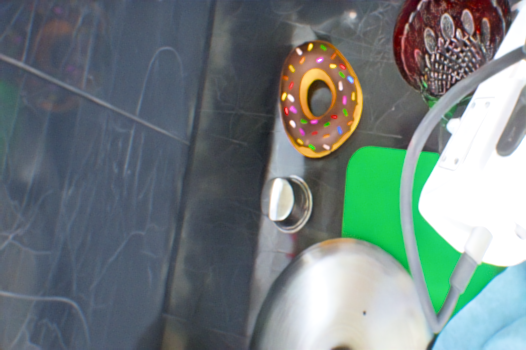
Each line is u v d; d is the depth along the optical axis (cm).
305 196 57.5
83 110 40.4
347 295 54.4
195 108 59.9
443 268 57.3
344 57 60.8
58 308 40.4
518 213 21.0
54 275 39.4
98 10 41.0
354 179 58.6
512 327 54.0
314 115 60.0
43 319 38.9
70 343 42.4
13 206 34.8
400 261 57.5
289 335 54.1
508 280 56.3
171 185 56.1
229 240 58.4
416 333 54.5
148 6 47.9
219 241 58.5
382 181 58.6
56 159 38.1
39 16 35.2
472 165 25.4
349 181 58.6
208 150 59.7
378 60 60.7
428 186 31.1
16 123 34.3
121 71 44.7
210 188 59.2
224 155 59.6
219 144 59.8
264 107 60.2
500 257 27.2
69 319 41.8
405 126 59.7
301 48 57.5
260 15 61.5
